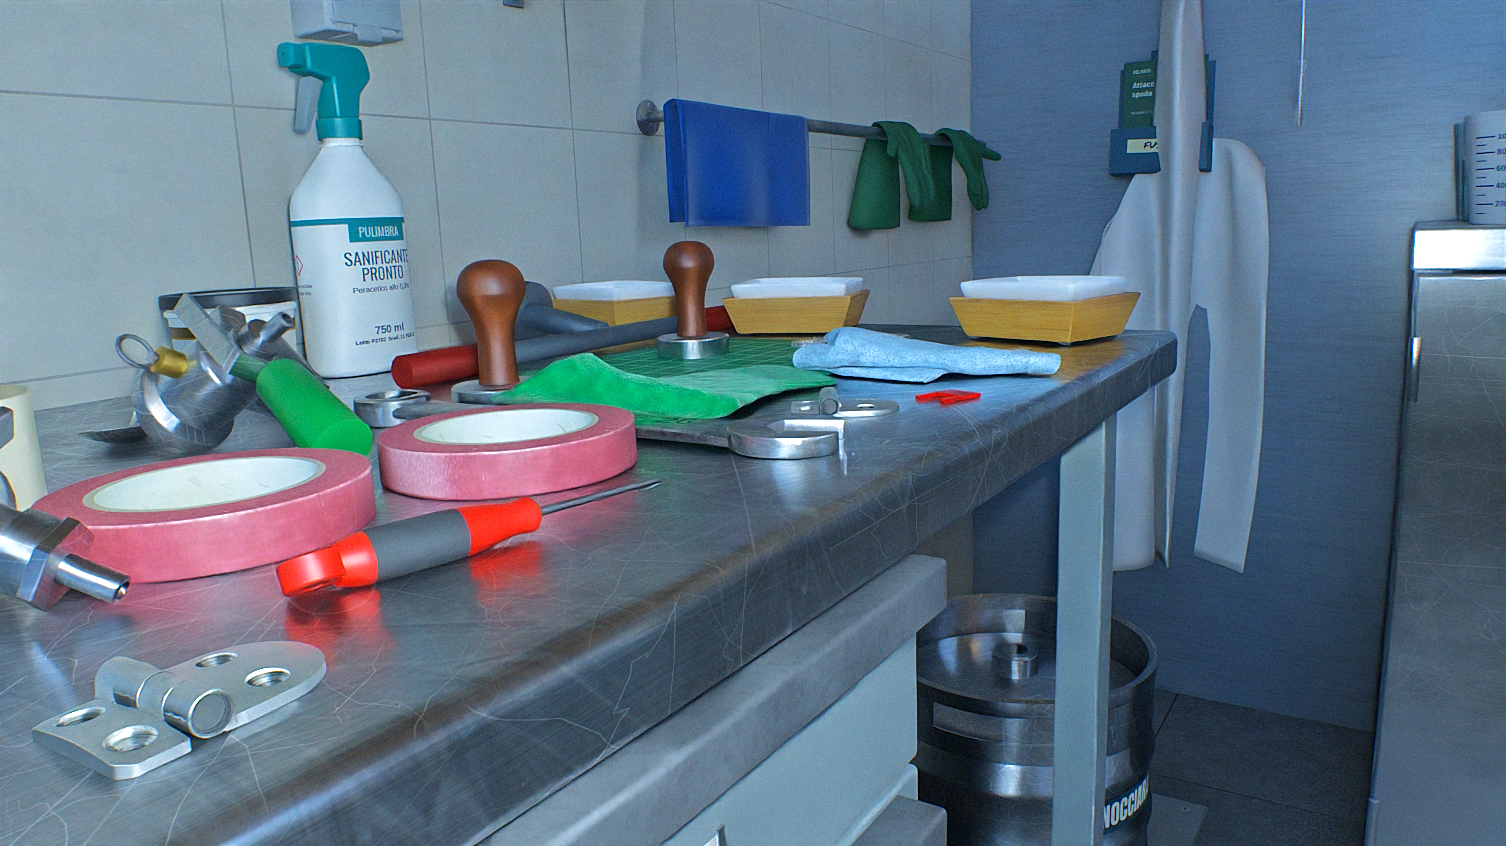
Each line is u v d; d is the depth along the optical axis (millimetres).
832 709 433
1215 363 1911
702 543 338
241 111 819
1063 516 894
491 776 237
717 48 1353
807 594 357
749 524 357
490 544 338
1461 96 1625
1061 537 898
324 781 202
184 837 181
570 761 260
